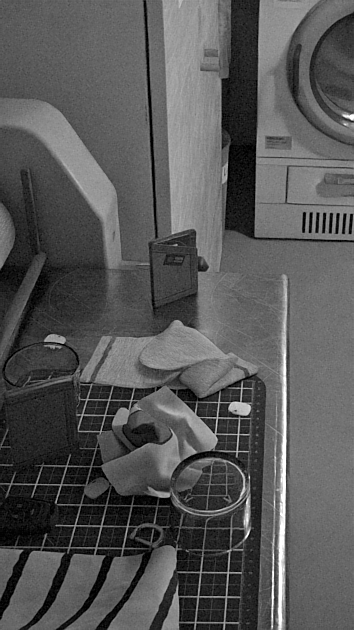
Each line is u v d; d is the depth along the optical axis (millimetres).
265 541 817
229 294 1168
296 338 2538
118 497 849
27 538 800
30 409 841
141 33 1249
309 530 1931
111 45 1257
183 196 1577
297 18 2603
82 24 1239
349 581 1820
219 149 2526
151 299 1131
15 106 1149
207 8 1956
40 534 803
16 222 1168
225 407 969
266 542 816
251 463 898
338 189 2910
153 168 1383
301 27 2593
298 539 1907
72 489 854
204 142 1995
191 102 1666
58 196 1149
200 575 776
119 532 812
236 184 3371
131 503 843
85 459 890
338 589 1802
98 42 1254
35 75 1277
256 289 1182
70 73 1277
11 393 823
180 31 1443
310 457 2125
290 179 2885
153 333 1085
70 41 1252
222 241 2955
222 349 1064
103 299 1142
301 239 3034
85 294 1150
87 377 997
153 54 1265
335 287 2783
